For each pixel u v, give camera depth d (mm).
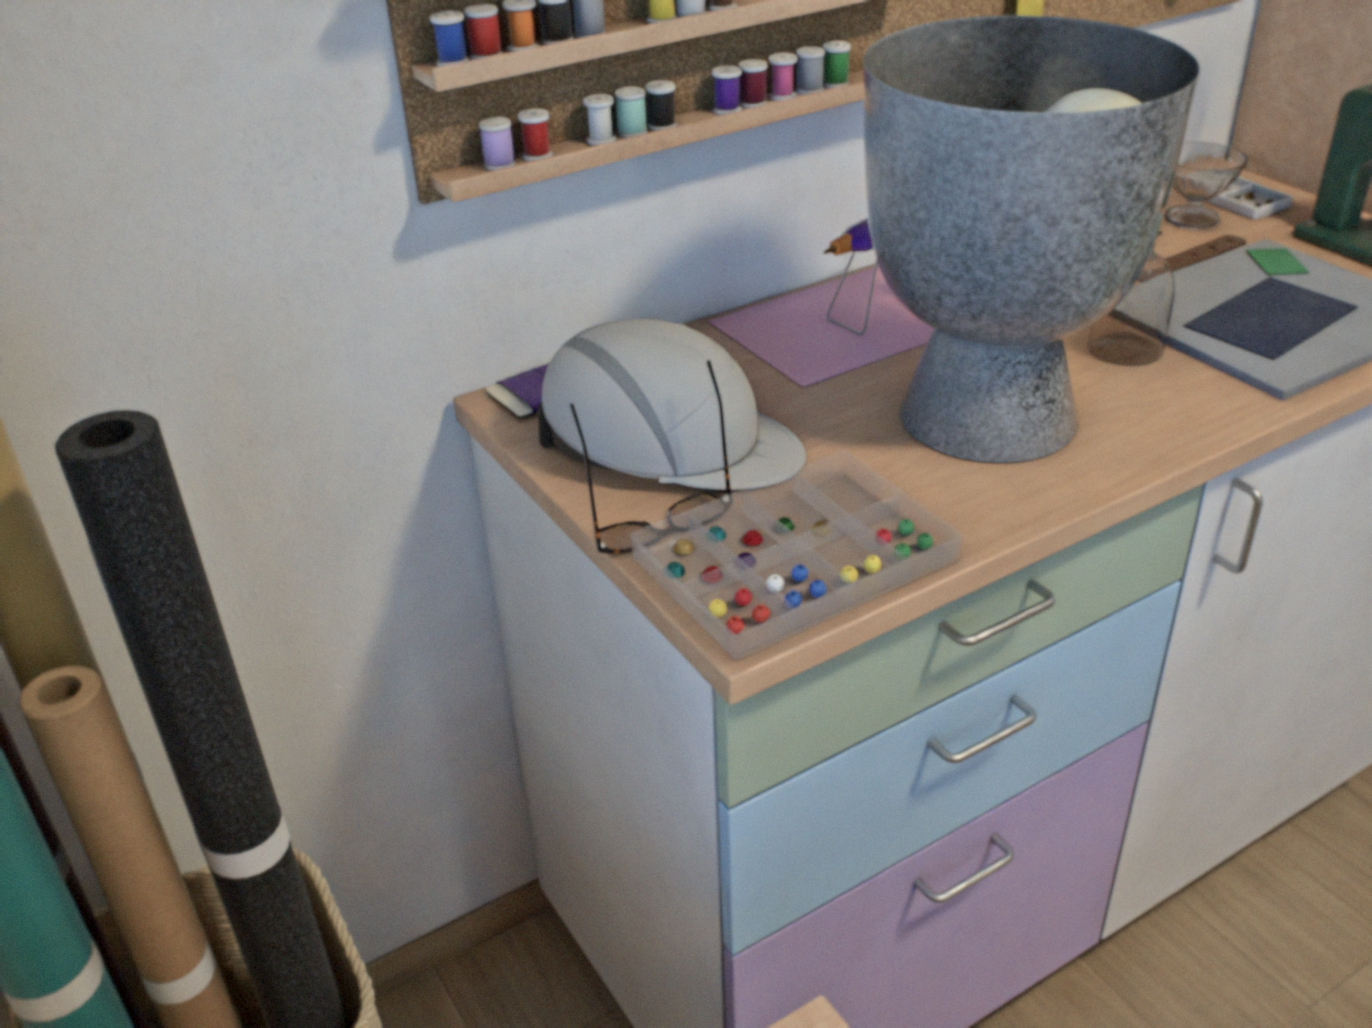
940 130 1068
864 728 1220
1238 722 1672
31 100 1075
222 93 1152
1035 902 1603
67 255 1147
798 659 1074
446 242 1338
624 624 1228
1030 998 1790
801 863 1273
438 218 1320
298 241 1254
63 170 1113
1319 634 1677
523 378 1421
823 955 1383
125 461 918
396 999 1822
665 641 1154
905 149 1104
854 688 1180
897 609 1115
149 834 1100
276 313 1276
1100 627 1366
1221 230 1708
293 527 1401
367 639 1527
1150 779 1612
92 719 1013
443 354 1399
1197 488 1337
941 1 1512
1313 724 1812
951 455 1288
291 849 1204
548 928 1910
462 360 1415
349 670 1534
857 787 1262
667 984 1502
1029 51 1270
